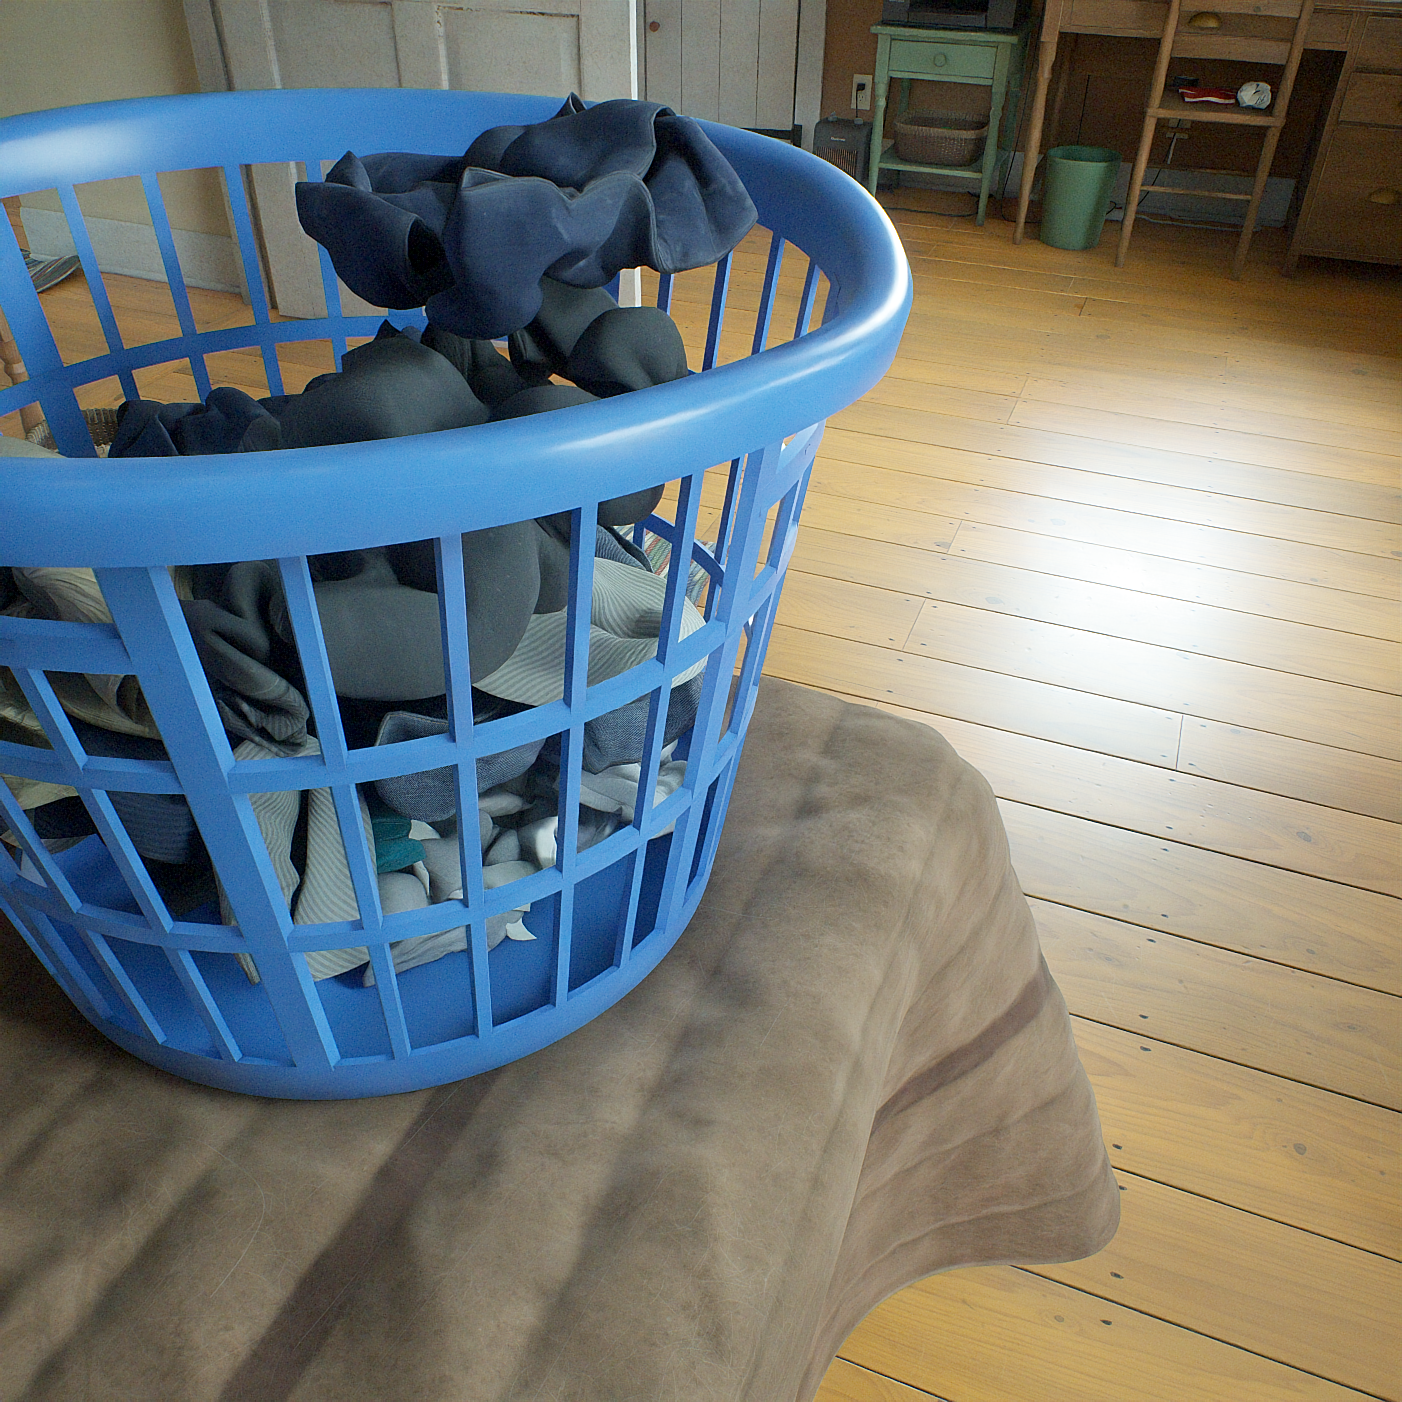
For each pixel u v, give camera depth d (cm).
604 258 54.8
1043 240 397.7
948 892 78.3
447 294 55.1
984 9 383.5
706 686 55.3
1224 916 160.3
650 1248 55.2
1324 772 184.1
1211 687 201.4
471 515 36.4
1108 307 349.9
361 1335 52.5
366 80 289.1
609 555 65.7
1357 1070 141.1
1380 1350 115.7
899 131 409.3
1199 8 335.7
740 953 69.8
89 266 73.8
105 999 66.2
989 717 194.2
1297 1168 130.9
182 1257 54.9
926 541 239.5
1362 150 346.5
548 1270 54.7
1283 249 396.3
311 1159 59.7
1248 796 179.6
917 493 255.9
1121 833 173.0
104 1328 52.7
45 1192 58.1
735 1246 55.8
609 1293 53.5
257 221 326.3
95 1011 60.7
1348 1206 127.5
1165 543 240.0
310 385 76.5
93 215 358.5
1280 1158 131.9
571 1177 58.6
